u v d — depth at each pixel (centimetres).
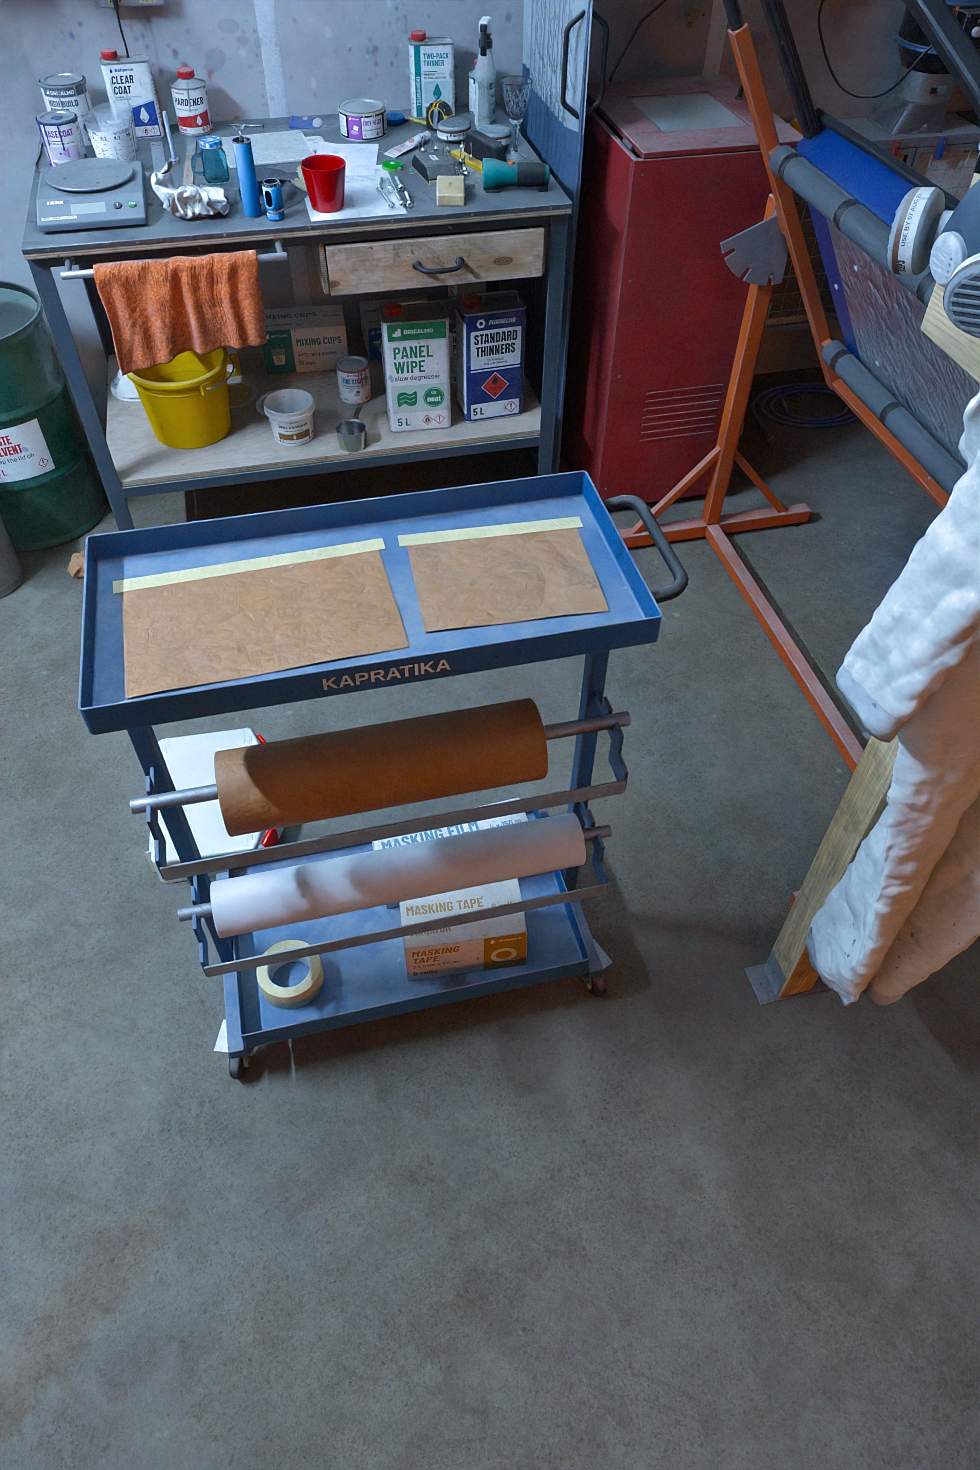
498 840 158.8
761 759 230.5
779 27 177.6
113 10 230.6
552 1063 181.3
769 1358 150.9
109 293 204.3
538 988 191.1
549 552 133.5
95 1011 186.7
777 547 283.4
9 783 222.6
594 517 138.8
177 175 227.4
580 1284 157.3
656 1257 160.0
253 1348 150.8
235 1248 160.0
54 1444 142.6
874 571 276.8
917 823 119.9
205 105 241.3
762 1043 184.4
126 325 209.3
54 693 241.2
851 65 279.4
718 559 279.4
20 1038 183.0
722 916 202.4
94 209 205.7
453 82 250.7
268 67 246.2
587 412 281.1
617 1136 172.7
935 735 109.7
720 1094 177.9
